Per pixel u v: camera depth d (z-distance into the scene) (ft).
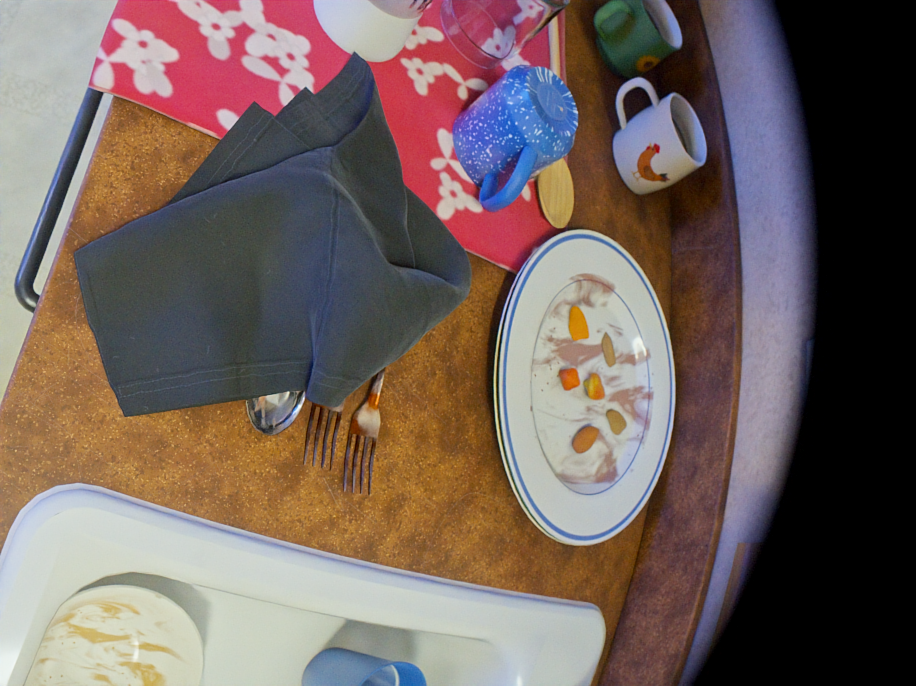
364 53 1.654
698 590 1.041
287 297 1.456
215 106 1.592
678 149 1.404
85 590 1.699
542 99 1.340
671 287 1.616
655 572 1.256
